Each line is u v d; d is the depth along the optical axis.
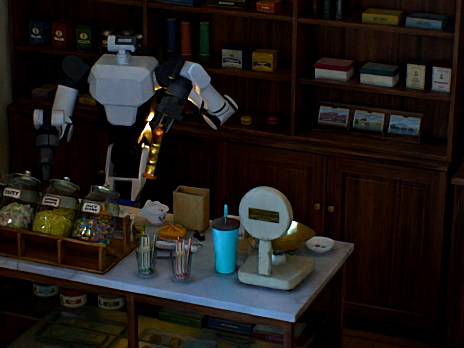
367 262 5.995
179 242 4.494
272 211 4.376
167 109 5.093
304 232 4.578
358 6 5.922
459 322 5.773
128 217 4.735
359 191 5.897
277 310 4.340
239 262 4.705
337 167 5.899
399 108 6.002
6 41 6.430
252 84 6.255
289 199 6.048
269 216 4.386
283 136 6.004
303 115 6.068
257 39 6.170
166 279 4.566
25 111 6.447
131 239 4.899
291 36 6.097
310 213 6.031
